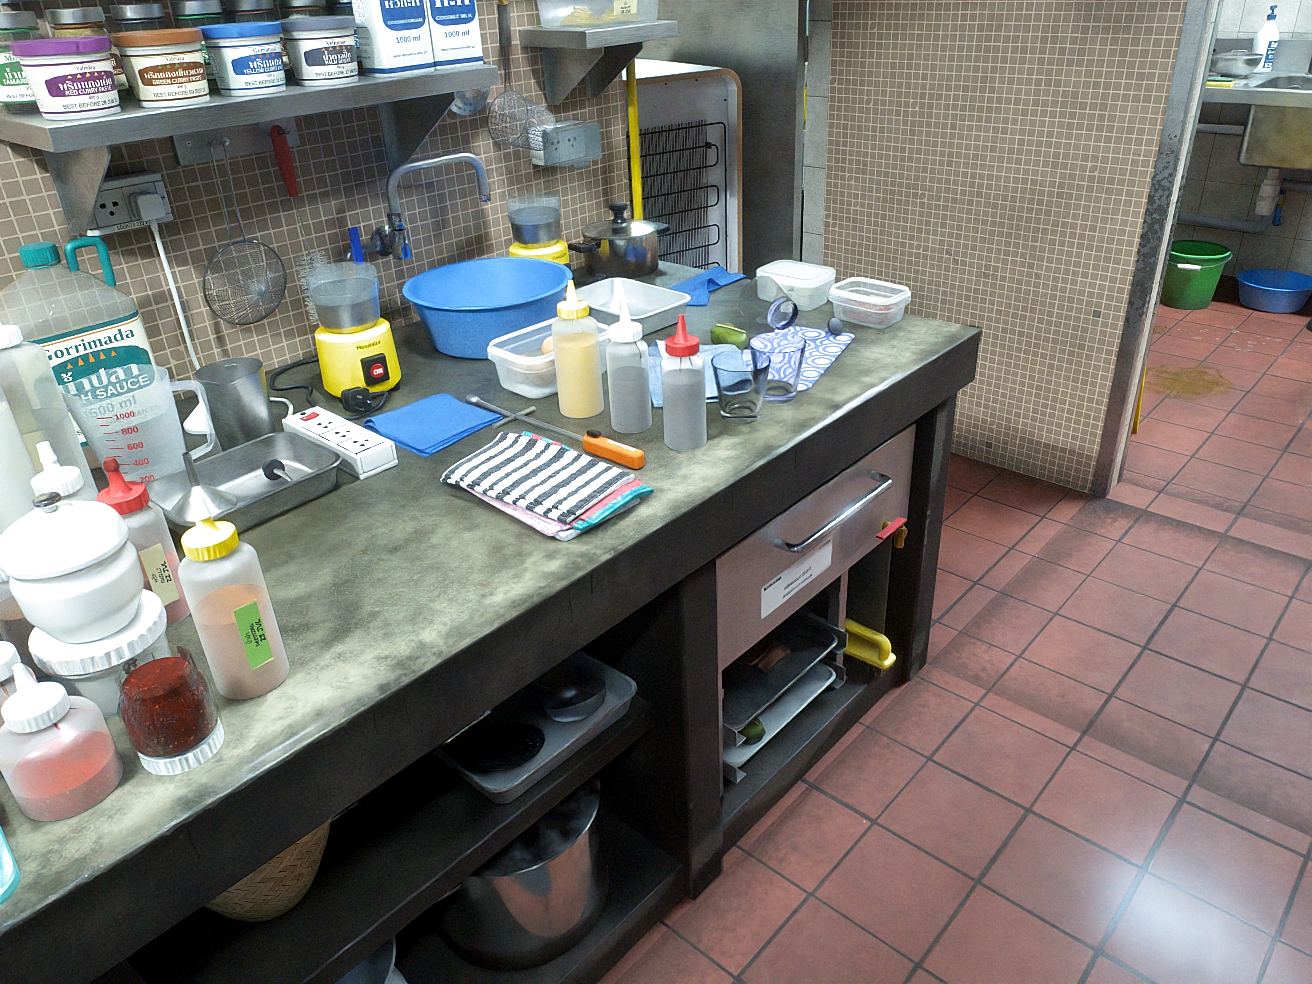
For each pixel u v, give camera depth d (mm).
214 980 1085
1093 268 2482
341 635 1008
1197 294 3959
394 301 1831
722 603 1442
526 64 1894
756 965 1508
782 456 1339
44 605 842
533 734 1386
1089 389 2613
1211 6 2134
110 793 826
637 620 1399
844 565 1715
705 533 1252
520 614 1033
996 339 2738
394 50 1448
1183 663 2086
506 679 1047
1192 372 3441
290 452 1352
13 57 1209
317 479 1251
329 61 1379
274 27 1309
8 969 724
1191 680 2038
